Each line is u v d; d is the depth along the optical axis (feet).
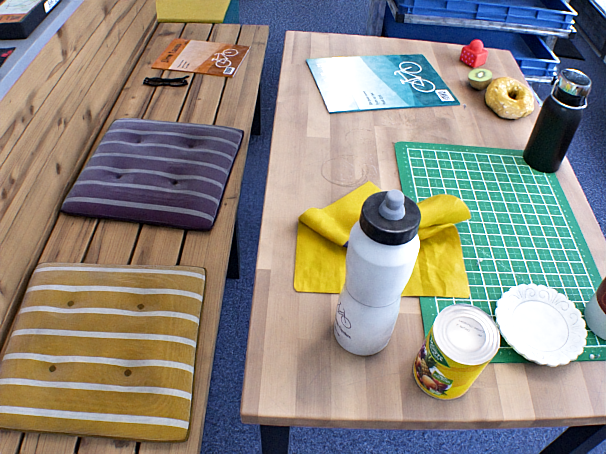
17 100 3.115
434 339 1.802
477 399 1.993
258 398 1.961
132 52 5.333
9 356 2.848
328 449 4.191
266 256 2.450
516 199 2.808
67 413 2.644
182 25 6.111
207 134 4.347
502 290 2.366
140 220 3.753
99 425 2.636
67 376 2.780
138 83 5.161
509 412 1.955
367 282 1.755
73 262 3.543
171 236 3.763
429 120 3.292
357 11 10.056
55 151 3.751
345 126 3.190
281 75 3.569
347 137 3.114
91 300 3.136
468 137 3.193
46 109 3.539
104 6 4.402
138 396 2.735
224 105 4.937
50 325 2.988
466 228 2.632
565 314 2.205
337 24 9.572
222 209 3.978
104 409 2.673
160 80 5.098
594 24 9.826
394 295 1.822
